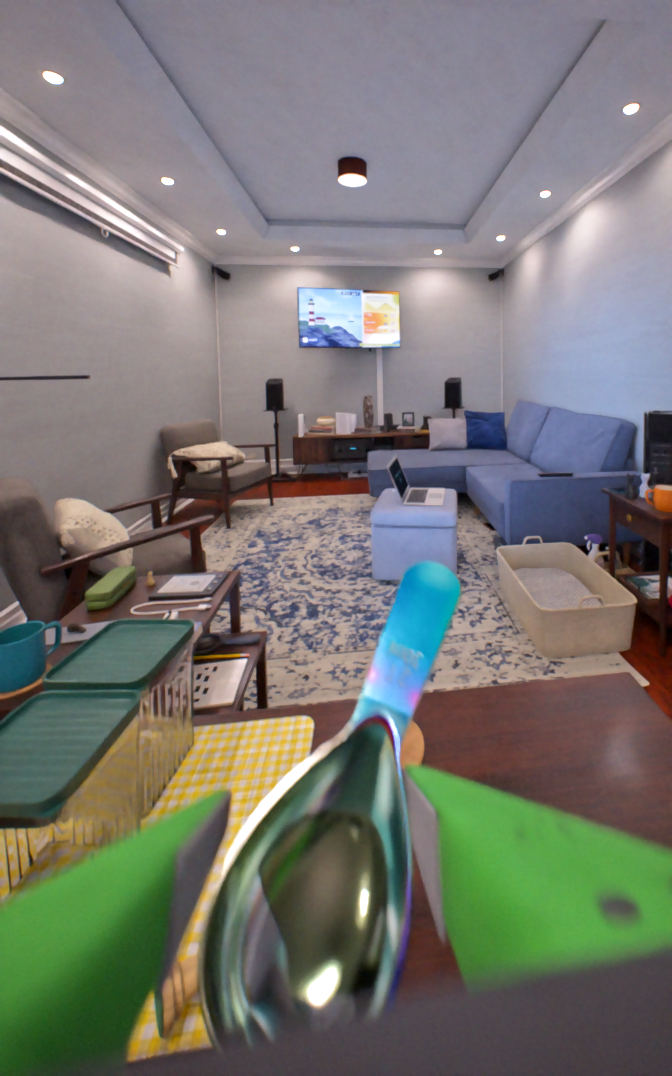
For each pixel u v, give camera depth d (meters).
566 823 0.072
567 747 0.476
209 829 0.096
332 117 2.439
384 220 4.136
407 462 3.546
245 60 1.982
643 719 0.512
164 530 1.705
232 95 2.231
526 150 2.639
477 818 0.079
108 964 0.054
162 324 3.473
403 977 0.298
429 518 2.261
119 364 2.859
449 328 5.020
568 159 2.604
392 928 0.102
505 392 5.035
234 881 0.102
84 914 0.057
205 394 4.359
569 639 1.710
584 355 3.185
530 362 4.243
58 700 0.376
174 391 3.663
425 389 5.023
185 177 2.768
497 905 0.058
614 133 2.320
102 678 0.404
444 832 0.083
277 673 1.647
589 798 0.419
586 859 0.059
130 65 1.784
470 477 3.237
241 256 4.647
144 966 0.065
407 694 0.136
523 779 0.440
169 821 0.093
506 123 2.525
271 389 4.440
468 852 0.071
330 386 4.893
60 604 1.499
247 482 3.333
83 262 2.516
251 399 4.799
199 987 0.084
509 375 4.880
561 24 1.801
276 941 0.103
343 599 2.172
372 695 0.135
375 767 0.127
